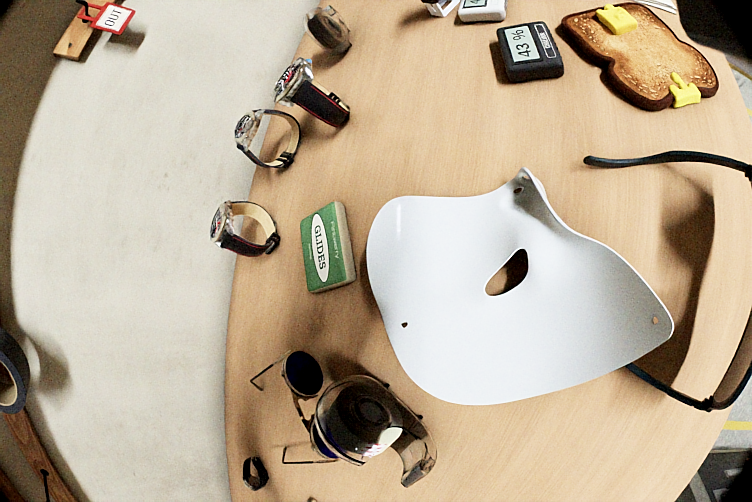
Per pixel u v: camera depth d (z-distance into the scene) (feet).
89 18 0.309
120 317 0.862
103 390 0.762
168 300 1.062
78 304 0.681
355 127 0.849
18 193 0.366
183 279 1.115
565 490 0.315
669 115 0.250
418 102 0.695
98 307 0.767
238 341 1.242
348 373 0.758
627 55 0.277
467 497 0.462
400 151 0.721
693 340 0.209
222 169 1.168
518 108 0.510
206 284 1.221
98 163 0.677
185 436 1.154
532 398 0.435
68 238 0.621
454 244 0.587
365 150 0.807
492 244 0.520
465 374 0.437
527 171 0.424
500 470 0.434
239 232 1.324
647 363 0.283
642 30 0.218
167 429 1.057
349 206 0.824
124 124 0.724
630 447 0.250
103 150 0.680
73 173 0.589
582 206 0.417
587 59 0.376
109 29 0.420
